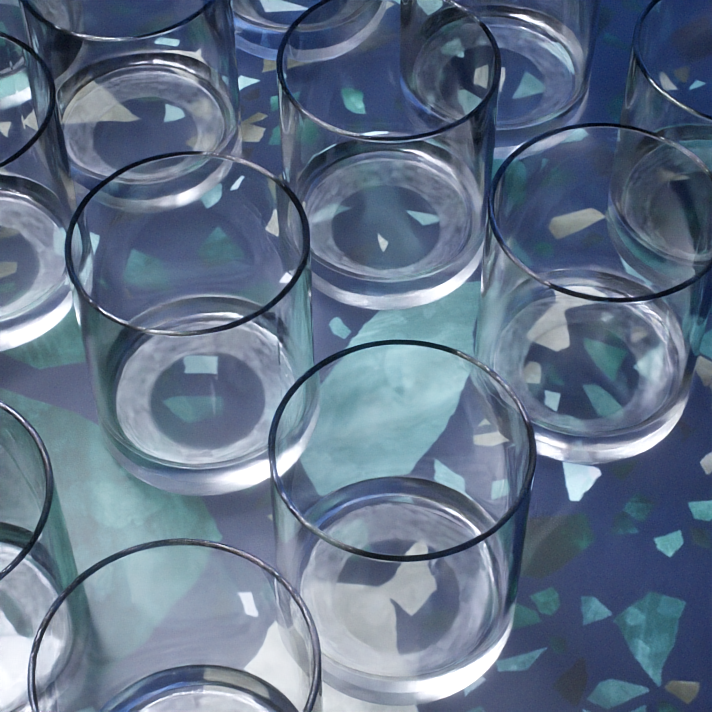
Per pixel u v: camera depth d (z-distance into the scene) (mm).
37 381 655
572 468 631
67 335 669
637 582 603
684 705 575
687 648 587
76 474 630
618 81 753
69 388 653
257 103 745
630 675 581
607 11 780
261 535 614
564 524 617
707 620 594
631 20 777
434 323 672
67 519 618
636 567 606
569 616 595
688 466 632
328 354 663
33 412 647
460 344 666
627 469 631
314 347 665
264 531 615
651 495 624
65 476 629
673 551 610
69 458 634
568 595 600
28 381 655
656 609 596
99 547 611
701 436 640
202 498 624
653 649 587
